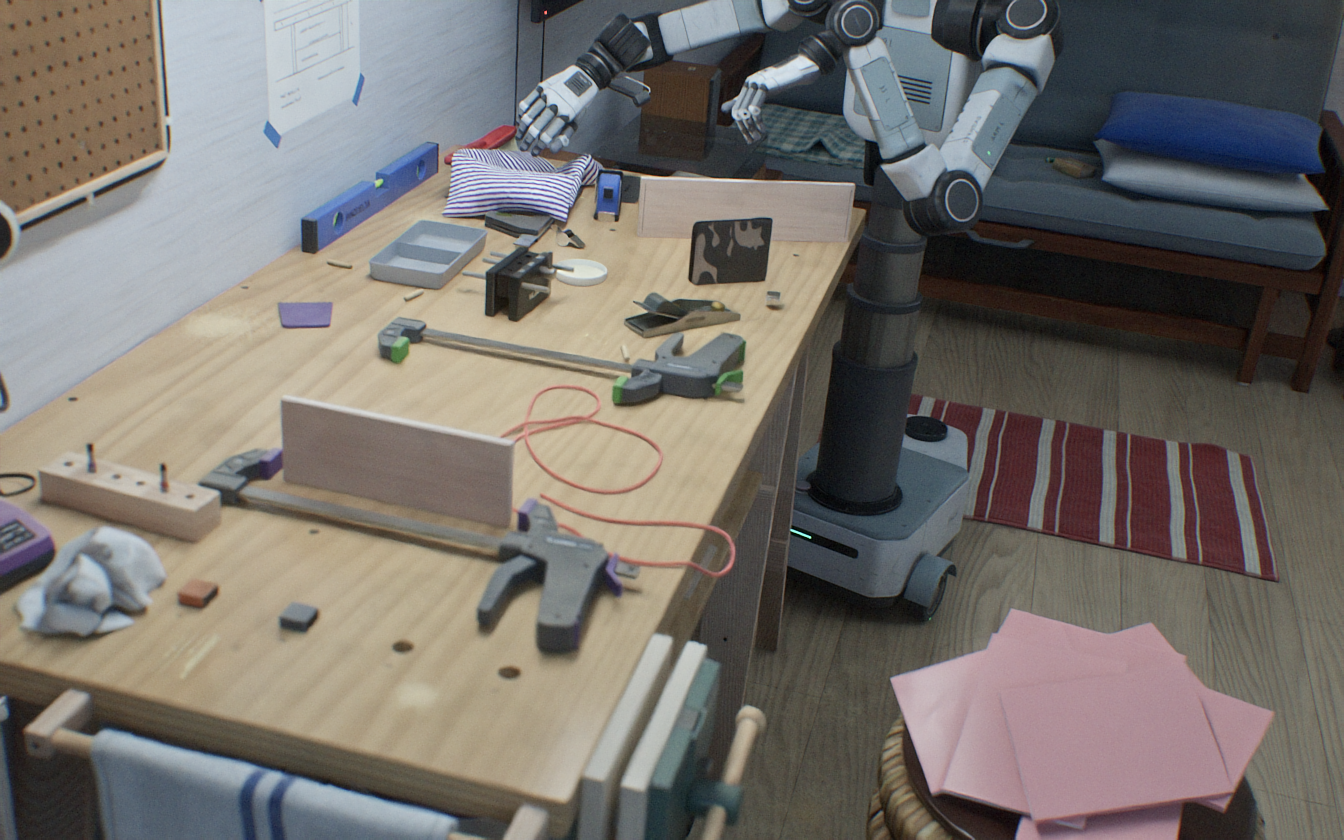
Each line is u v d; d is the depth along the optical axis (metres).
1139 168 4.077
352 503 1.509
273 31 1.982
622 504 1.551
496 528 1.487
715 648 2.423
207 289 1.945
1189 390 4.107
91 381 1.709
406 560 1.421
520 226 2.247
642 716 1.267
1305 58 4.372
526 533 1.435
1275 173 4.066
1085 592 3.107
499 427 1.687
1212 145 3.999
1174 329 4.187
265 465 1.528
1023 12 2.365
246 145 1.972
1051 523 3.342
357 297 1.997
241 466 1.516
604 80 2.401
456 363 1.833
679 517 1.536
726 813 1.254
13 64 1.461
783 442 2.316
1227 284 4.929
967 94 2.498
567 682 1.269
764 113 4.540
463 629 1.326
